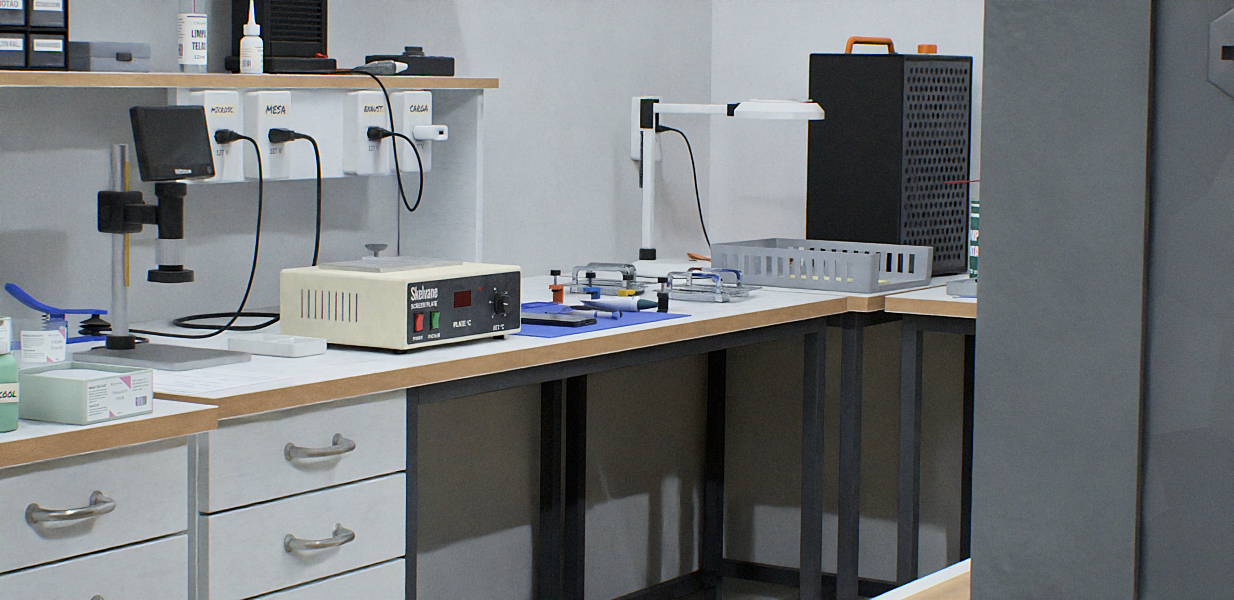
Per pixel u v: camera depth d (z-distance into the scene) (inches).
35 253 136.17
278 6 145.46
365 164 147.64
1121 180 6.93
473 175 161.63
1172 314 6.92
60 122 137.35
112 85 129.62
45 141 136.42
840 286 170.94
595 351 139.60
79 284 139.29
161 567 107.25
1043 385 7.09
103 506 101.42
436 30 168.06
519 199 178.02
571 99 183.44
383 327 128.86
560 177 182.66
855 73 181.95
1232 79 6.67
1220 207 6.83
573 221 184.54
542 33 179.56
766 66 198.99
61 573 101.91
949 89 185.21
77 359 123.97
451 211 162.76
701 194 201.41
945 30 190.33
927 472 193.24
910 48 192.01
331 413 120.35
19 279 135.22
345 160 147.73
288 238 155.30
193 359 121.98
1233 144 6.80
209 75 136.26
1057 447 7.07
